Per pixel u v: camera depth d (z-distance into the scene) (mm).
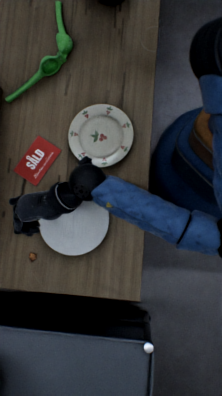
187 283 1842
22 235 1033
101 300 1860
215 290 1826
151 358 991
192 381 1761
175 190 1746
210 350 1779
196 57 614
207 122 1337
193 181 1648
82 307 1693
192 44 625
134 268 992
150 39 1108
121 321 1333
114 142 1053
